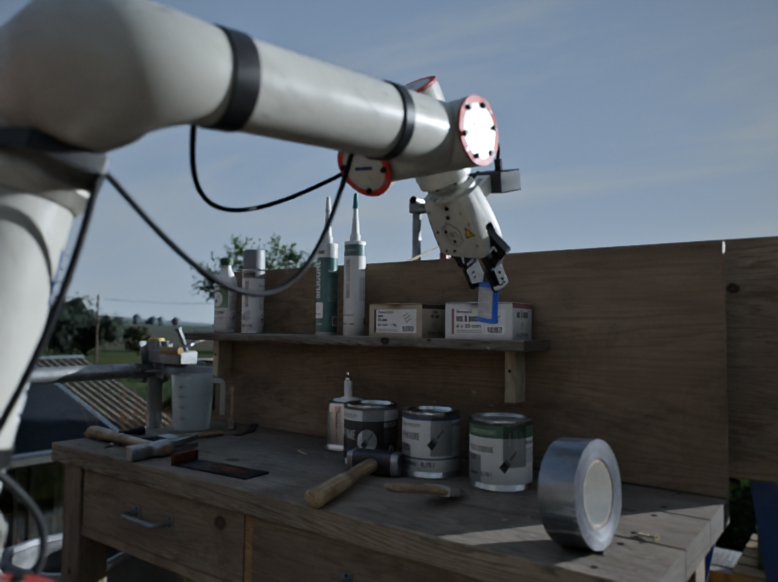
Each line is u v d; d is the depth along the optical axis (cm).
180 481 115.4
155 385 213.8
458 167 73.2
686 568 79.2
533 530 85.9
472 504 98.1
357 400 132.5
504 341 115.1
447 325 123.4
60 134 46.0
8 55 43.6
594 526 77.0
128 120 45.5
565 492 74.7
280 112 52.2
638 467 111.1
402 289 143.5
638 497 103.4
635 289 113.0
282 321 166.1
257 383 170.6
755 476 111.8
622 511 95.3
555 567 73.0
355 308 141.5
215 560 111.1
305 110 53.7
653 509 96.6
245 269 162.5
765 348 111.9
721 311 104.6
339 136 58.4
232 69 47.5
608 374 115.0
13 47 43.4
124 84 43.4
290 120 53.4
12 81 44.1
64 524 141.9
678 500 101.8
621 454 112.9
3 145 45.9
